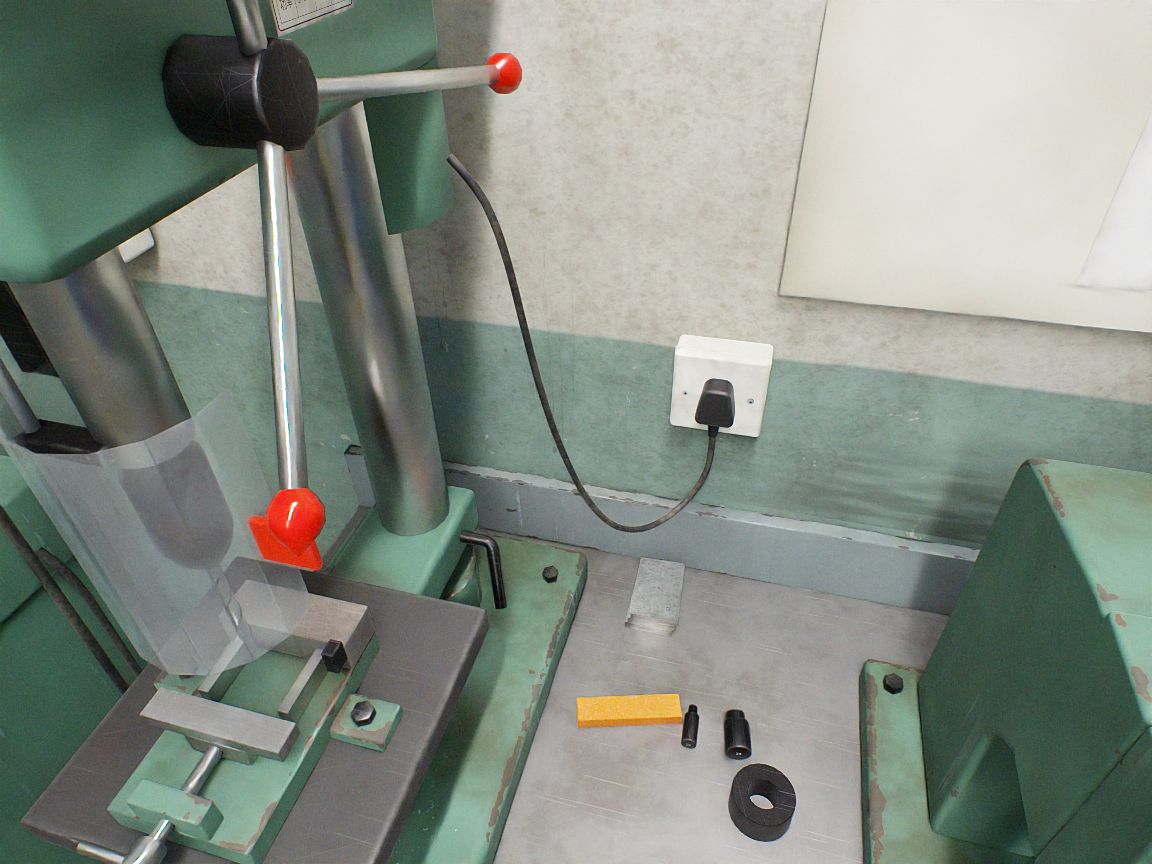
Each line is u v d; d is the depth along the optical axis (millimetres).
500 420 842
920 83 518
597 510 718
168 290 858
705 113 584
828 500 786
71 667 1111
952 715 593
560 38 579
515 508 893
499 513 907
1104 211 536
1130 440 655
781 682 755
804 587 843
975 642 566
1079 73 491
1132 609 384
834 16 508
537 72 599
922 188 559
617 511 850
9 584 983
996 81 506
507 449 867
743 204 619
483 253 715
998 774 537
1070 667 411
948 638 632
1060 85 497
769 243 634
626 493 845
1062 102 503
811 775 681
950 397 676
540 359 775
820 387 706
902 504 762
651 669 771
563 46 582
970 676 565
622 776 685
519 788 679
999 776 538
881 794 631
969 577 602
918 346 654
